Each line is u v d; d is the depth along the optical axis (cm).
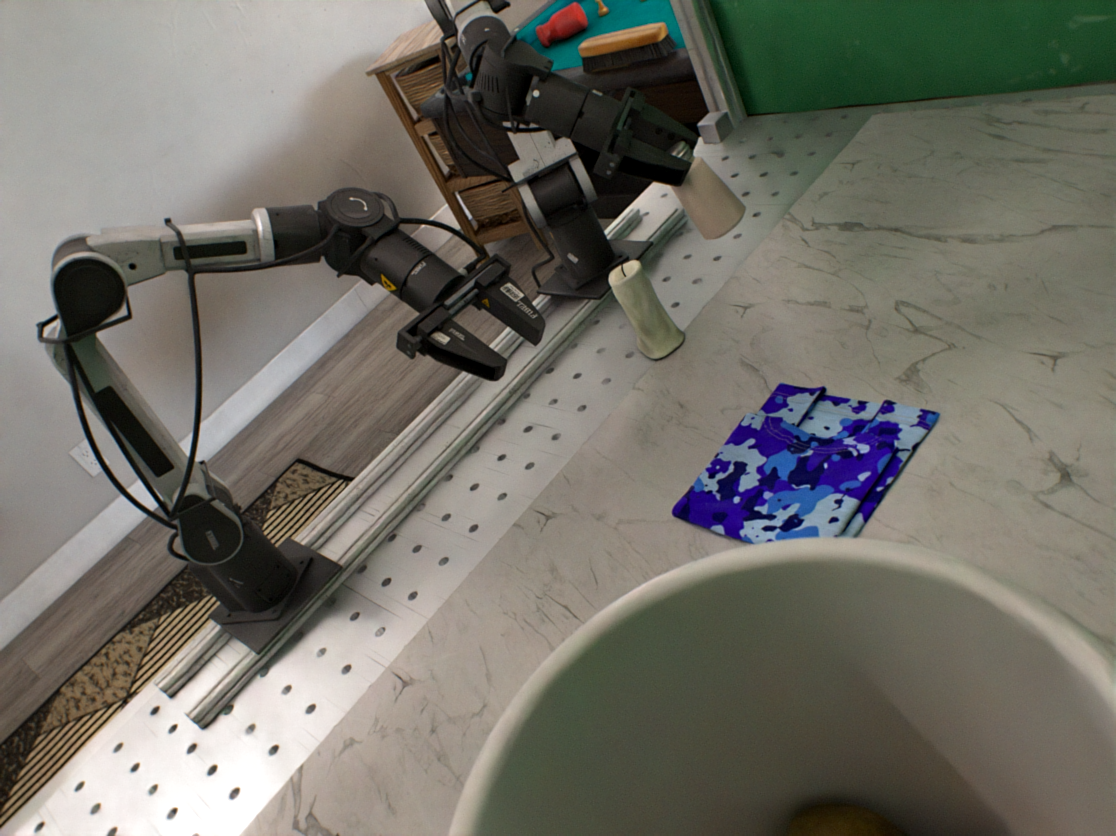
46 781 235.5
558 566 95.1
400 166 372.3
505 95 101.4
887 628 46.8
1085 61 118.7
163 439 94.9
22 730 256.6
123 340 309.3
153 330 315.5
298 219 92.4
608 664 49.1
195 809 92.0
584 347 124.9
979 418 85.8
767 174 139.0
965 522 78.0
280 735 94.5
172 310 318.8
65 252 86.8
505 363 89.9
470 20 106.1
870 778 55.3
